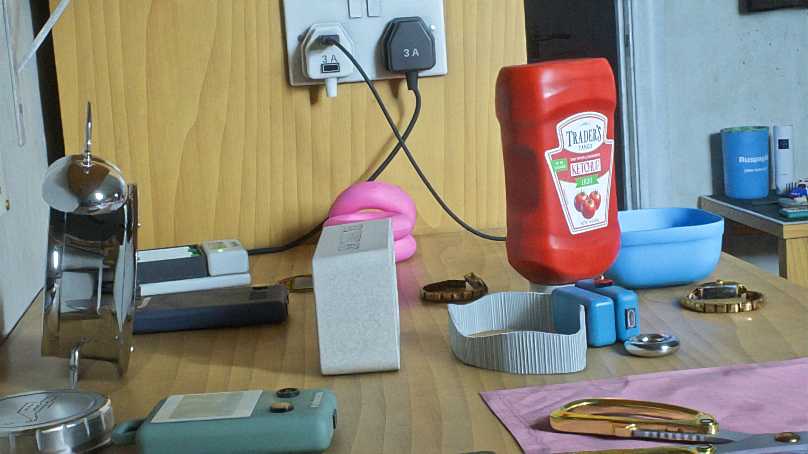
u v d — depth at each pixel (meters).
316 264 0.782
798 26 3.123
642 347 0.784
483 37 1.287
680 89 3.109
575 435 0.647
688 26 3.091
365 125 1.285
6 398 0.723
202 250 1.132
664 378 0.734
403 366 0.805
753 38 3.114
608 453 0.591
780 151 3.030
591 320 0.811
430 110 1.290
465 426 0.678
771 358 0.765
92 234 0.788
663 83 3.084
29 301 1.105
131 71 1.252
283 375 0.805
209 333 0.933
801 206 2.731
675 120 3.117
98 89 1.250
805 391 0.693
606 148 0.898
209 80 1.261
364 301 0.783
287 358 0.846
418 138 1.292
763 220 2.763
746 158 3.003
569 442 0.638
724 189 3.153
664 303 0.924
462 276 1.072
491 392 0.733
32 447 0.661
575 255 0.877
